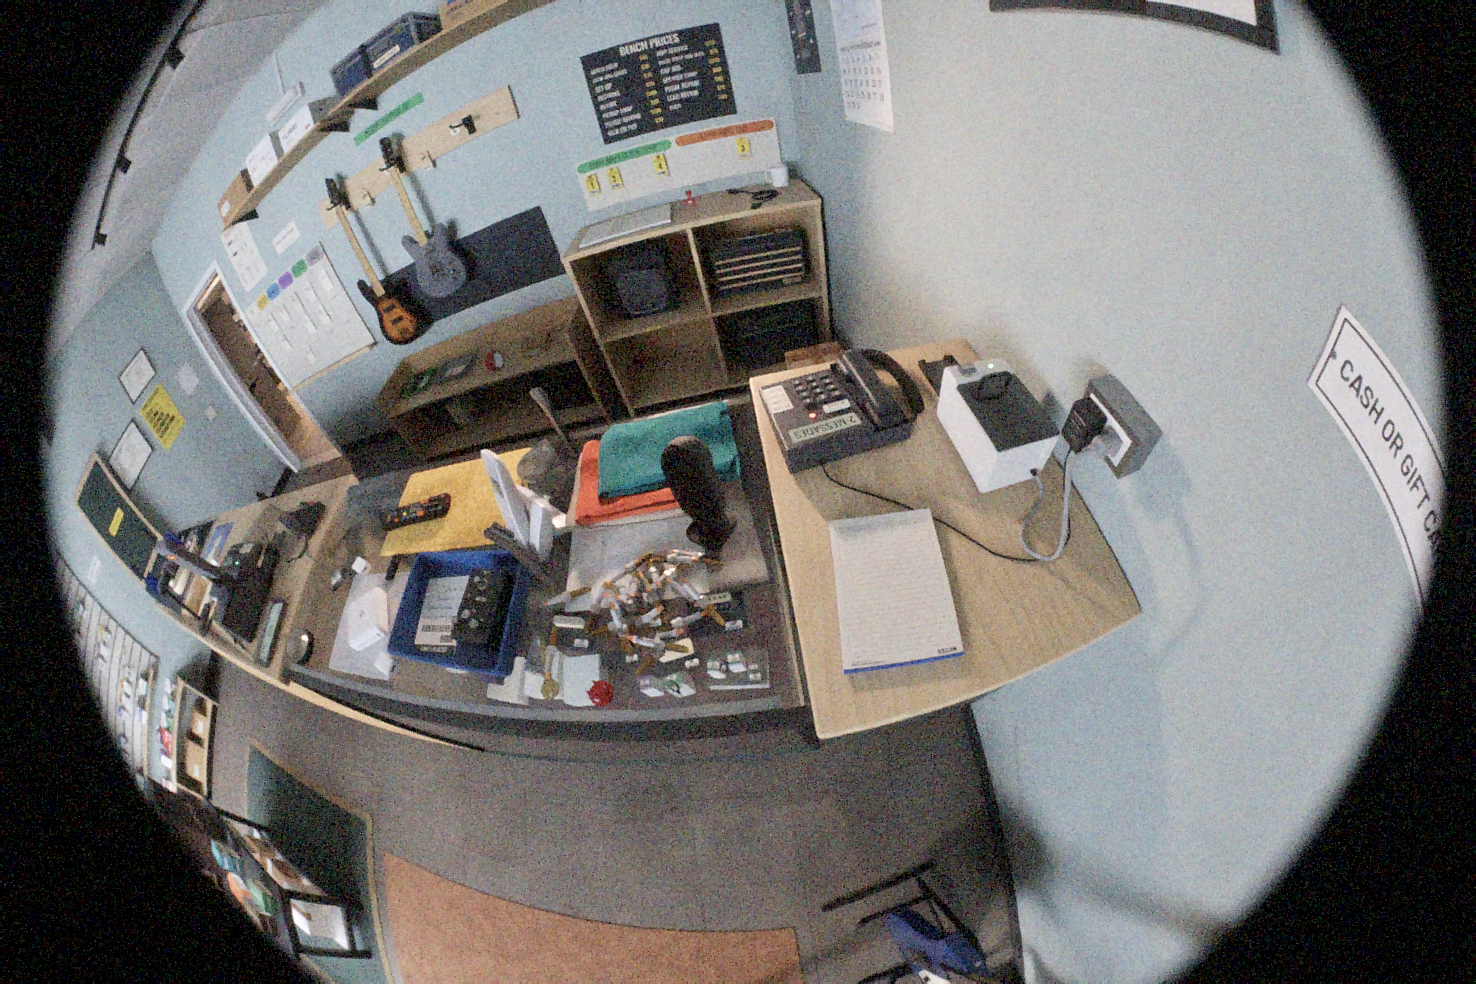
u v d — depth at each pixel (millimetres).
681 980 491
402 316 1934
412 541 659
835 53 945
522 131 1521
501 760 1090
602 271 2091
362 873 554
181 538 866
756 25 1332
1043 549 472
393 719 708
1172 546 322
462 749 1110
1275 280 143
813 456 619
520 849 839
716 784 1020
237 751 733
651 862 835
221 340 2243
